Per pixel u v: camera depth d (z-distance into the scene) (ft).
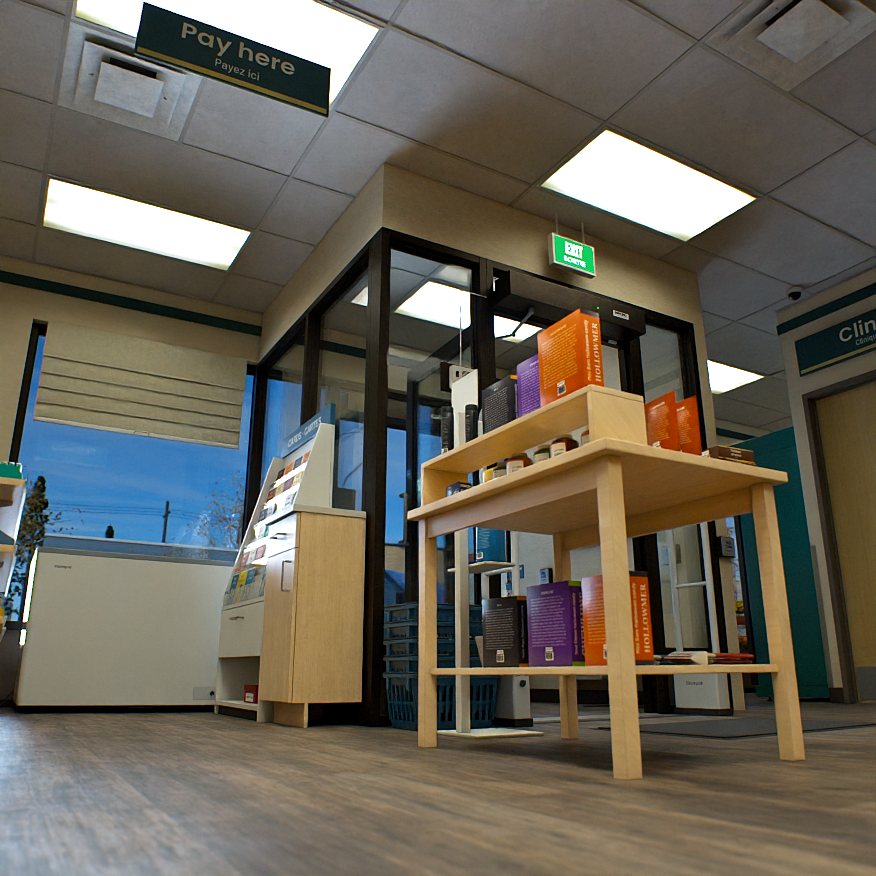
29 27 10.405
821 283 17.551
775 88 11.574
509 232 14.487
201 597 14.426
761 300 18.395
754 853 3.091
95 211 14.751
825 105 11.932
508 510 7.109
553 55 11.037
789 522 18.254
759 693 18.238
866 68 11.144
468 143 12.938
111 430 16.512
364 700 10.904
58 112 12.087
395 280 17.518
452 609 10.464
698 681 13.002
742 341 20.709
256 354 18.727
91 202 14.460
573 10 10.250
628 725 5.409
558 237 14.585
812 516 17.279
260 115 12.247
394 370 20.639
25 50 10.808
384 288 12.687
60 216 14.893
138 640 13.666
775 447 18.918
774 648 6.517
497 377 22.384
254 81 9.113
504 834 3.554
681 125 12.455
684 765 6.073
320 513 11.317
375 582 11.229
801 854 3.046
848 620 16.365
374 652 10.935
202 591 14.464
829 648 16.419
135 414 16.853
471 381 10.319
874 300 16.689
